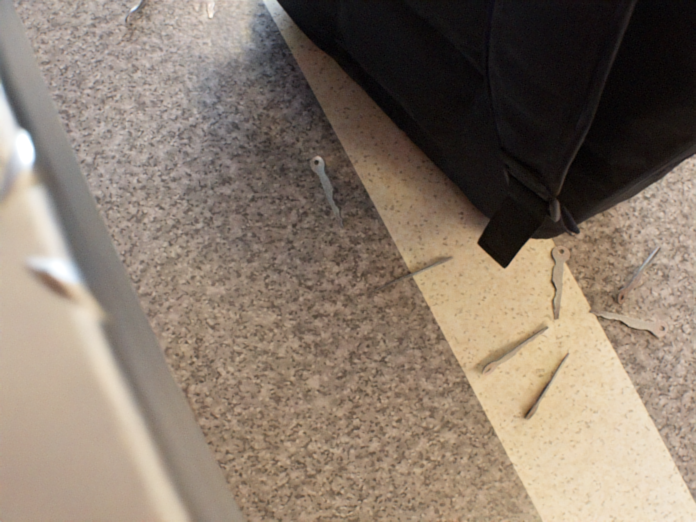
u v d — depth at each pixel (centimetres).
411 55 47.1
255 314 53.3
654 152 36.2
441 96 47.9
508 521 51.3
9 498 9.2
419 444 52.1
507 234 44.3
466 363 53.9
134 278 53.1
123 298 14.4
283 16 59.7
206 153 56.0
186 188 55.2
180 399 16.5
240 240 54.6
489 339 54.5
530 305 55.5
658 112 33.1
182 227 54.4
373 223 55.9
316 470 50.9
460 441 52.4
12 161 10.4
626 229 57.9
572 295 56.1
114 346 10.1
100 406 9.6
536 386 54.0
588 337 55.3
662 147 35.4
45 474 9.3
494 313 55.1
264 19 59.5
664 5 28.4
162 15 58.7
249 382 52.0
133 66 57.3
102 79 56.7
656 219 58.4
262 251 54.5
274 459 50.8
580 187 42.9
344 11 50.1
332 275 54.6
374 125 58.0
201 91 57.3
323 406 52.1
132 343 12.1
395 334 53.9
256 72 58.2
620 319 55.8
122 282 15.9
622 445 53.5
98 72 56.8
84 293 10.1
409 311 54.5
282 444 51.1
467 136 48.8
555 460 52.7
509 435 52.9
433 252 55.8
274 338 53.0
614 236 57.7
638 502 52.5
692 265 57.7
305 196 55.9
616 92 34.5
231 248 54.3
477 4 38.2
